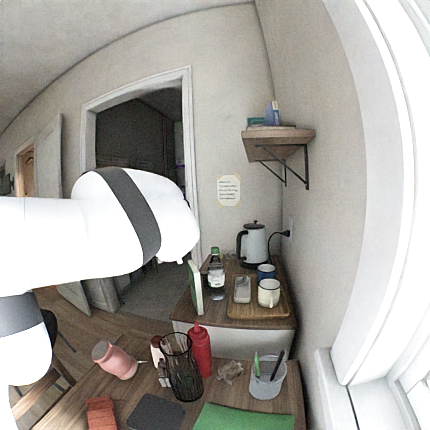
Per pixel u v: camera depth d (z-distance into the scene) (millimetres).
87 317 1441
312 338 369
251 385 328
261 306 598
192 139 1090
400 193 118
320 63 266
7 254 70
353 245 243
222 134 1061
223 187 1114
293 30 343
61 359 844
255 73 940
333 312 284
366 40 99
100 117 1766
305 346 408
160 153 3300
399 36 69
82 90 1245
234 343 545
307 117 437
